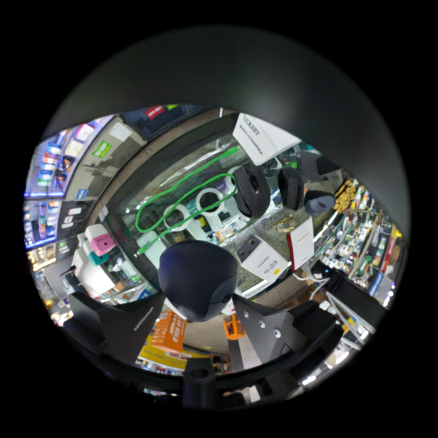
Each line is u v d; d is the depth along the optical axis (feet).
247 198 0.509
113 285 0.604
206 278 0.247
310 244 0.721
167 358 3.386
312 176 0.542
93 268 0.557
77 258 0.425
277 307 5.239
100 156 1.677
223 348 6.735
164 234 0.604
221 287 0.249
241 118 0.368
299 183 0.514
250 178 0.496
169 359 3.392
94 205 3.129
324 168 0.436
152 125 2.325
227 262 0.317
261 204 0.510
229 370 5.700
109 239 0.562
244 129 0.419
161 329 0.530
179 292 0.214
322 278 0.594
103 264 0.610
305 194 0.635
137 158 3.109
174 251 0.294
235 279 0.315
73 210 1.875
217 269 0.276
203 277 0.247
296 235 0.683
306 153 0.519
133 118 1.595
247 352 2.729
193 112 2.711
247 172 0.493
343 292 0.288
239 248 0.655
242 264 0.513
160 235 0.594
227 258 0.327
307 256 0.744
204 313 0.191
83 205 2.333
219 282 0.254
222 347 6.601
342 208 0.646
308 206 0.611
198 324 5.023
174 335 0.512
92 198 2.587
